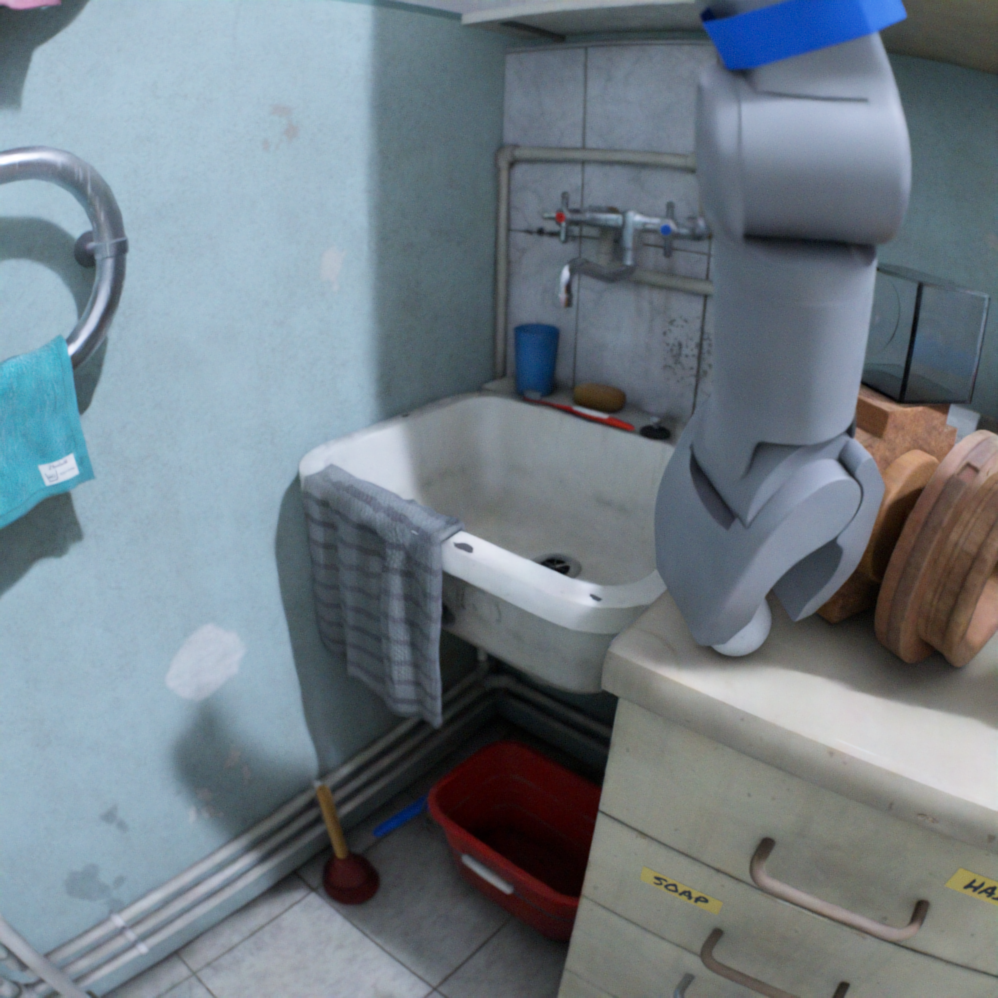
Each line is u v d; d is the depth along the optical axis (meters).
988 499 0.307
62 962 0.685
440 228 0.950
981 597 0.371
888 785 0.304
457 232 0.980
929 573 0.317
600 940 0.575
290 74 0.663
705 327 0.901
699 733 0.380
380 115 0.790
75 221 0.535
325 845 1.163
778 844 0.392
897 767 0.304
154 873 0.831
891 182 0.175
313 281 0.809
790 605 0.354
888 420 0.353
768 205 0.196
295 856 1.100
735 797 0.402
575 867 1.140
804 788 0.365
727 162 0.188
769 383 0.245
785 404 0.248
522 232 1.030
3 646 0.587
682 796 0.432
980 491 0.313
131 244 0.597
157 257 0.628
